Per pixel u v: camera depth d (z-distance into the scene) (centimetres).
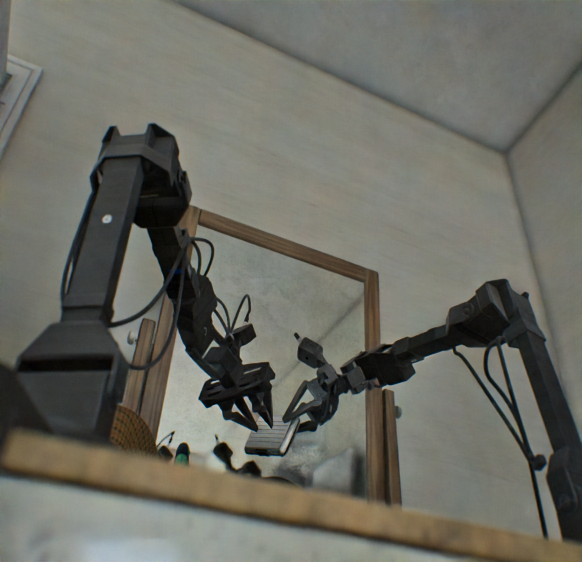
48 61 179.0
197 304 87.5
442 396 174.5
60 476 24.9
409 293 192.5
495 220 237.8
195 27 220.8
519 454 175.3
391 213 211.2
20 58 174.7
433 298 196.3
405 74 241.7
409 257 202.3
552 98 246.7
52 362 51.9
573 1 215.7
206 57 213.8
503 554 30.8
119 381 50.6
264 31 230.6
